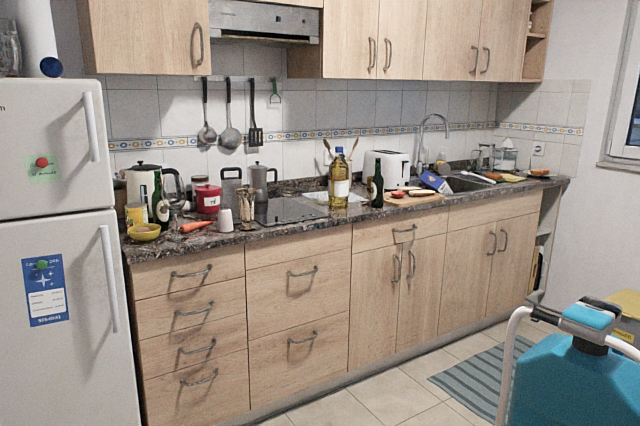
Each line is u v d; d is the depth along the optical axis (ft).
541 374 4.562
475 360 8.004
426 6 7.147
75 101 4.001
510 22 8.280
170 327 5.229
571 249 9.278
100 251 4.419
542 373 4.551
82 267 4.365
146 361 5.171
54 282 4.263
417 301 7.496
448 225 7.454
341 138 8.175
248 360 5.957
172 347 5.304
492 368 7.794
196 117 6.684
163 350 5.252
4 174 3.850
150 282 4.973
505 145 9.617
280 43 6.424
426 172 7.854
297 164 7.809
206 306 5.414
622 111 8.225
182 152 6.696
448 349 8.362
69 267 4.303
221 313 5.548
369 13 6.612
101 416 4.829
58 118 3.963
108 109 6.033
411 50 7.198
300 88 7.488
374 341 7.165
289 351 6.275
